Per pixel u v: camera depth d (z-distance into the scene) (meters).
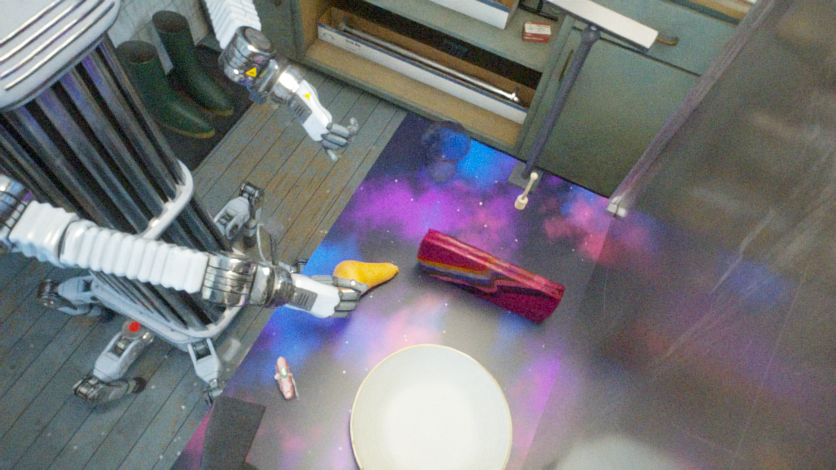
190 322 1.362
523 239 1.085
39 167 0.854
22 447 1.521
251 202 1.741
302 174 2.027
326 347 0.952
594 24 0.787
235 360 1.679
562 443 0.721
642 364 0.570
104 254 0.745
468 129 2.033
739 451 0.338
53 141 0.843
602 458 0.557
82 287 1.497
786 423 0.308
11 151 0.814
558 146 1.857
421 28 2.277
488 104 2.059
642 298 0.674
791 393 0.316
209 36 2.332
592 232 1.105
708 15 1.309
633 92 1.555
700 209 0.617
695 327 0.485
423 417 0.900
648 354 0.566
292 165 2.043
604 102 1.628
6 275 1.757
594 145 1.780
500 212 1.112
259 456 0.860
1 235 0.705
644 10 1.356
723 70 0.793
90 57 0.805
